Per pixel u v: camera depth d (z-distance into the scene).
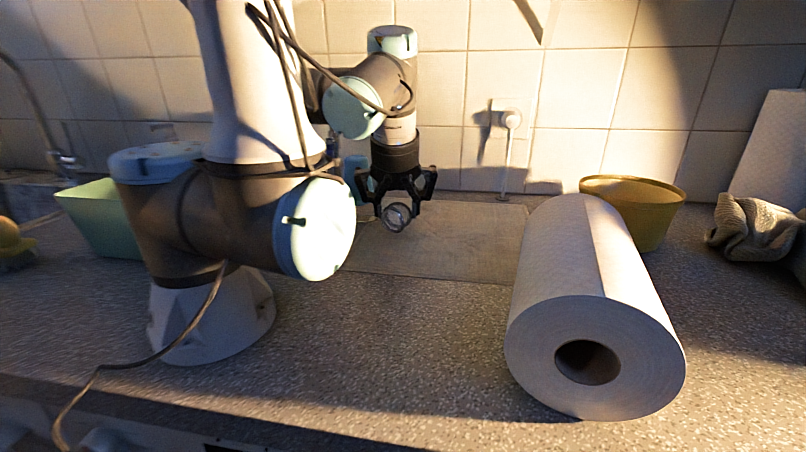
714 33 0.608
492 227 0.628
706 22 0.603
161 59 0.817
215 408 0.299
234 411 0.297
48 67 0.881
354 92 0.249
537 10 0.641
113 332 0.388
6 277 0.495
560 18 0.640
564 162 0.745
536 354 0.278
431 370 0.334
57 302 0.440
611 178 0.625
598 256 0.288
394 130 0.466
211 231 0.266
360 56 0.732
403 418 0.289
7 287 0.472
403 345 0.365
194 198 0.271
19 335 0.386
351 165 0.710
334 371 0.335
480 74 0.704
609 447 0.265
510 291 0.450
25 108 0.948
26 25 0.844
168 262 0.314
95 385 0.323
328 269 0.283
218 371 0.336
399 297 0.441
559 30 0.648
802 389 0.310
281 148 0.238
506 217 0.669
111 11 0.791
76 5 0.800
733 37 0.605
